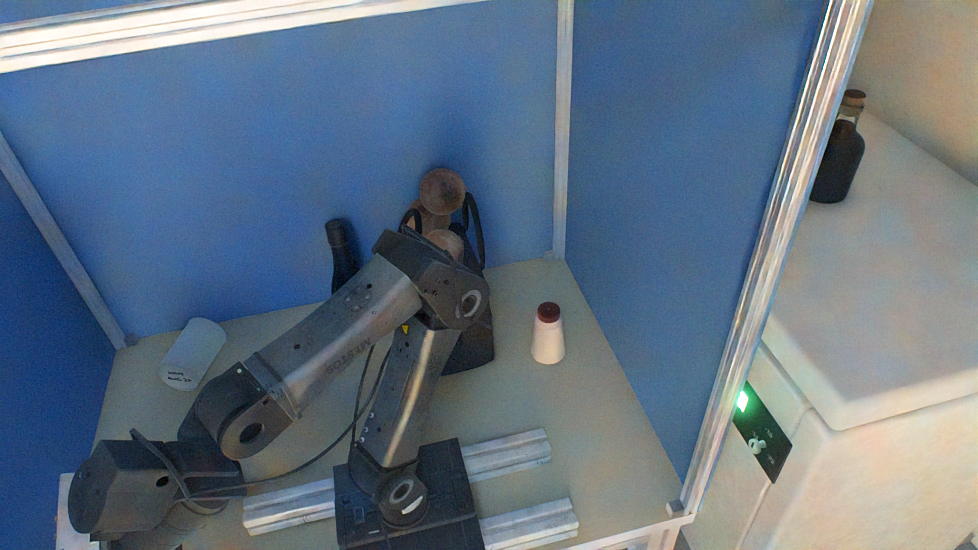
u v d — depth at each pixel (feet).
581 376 3.638
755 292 2.029
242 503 3.164
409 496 2.649
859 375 3.083
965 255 3.668
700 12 2.130
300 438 3.431
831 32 1.482
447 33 3.265
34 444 2.936
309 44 3.138
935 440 3.432
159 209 3.516
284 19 1.177
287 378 1.912
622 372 3.643
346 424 3.483
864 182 4.249
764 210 2.001
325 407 3.575
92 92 3.039
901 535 4.357
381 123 3.500
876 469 3.485
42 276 3.299
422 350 2.326
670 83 2.433
